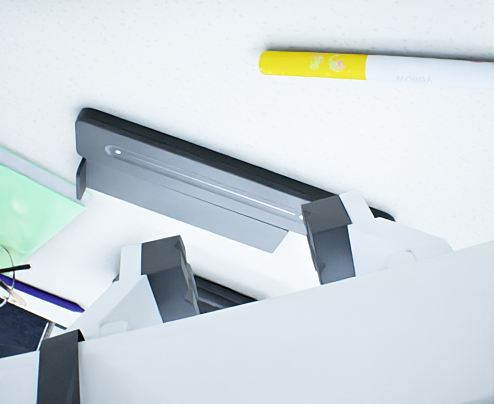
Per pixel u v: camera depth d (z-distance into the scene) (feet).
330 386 0.348
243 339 0.392
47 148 1.200
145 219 1.350
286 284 1.438
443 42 0.707
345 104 0.853
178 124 1.007
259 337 0.391
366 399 0.335
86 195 1.314
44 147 1.200
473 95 0.765
